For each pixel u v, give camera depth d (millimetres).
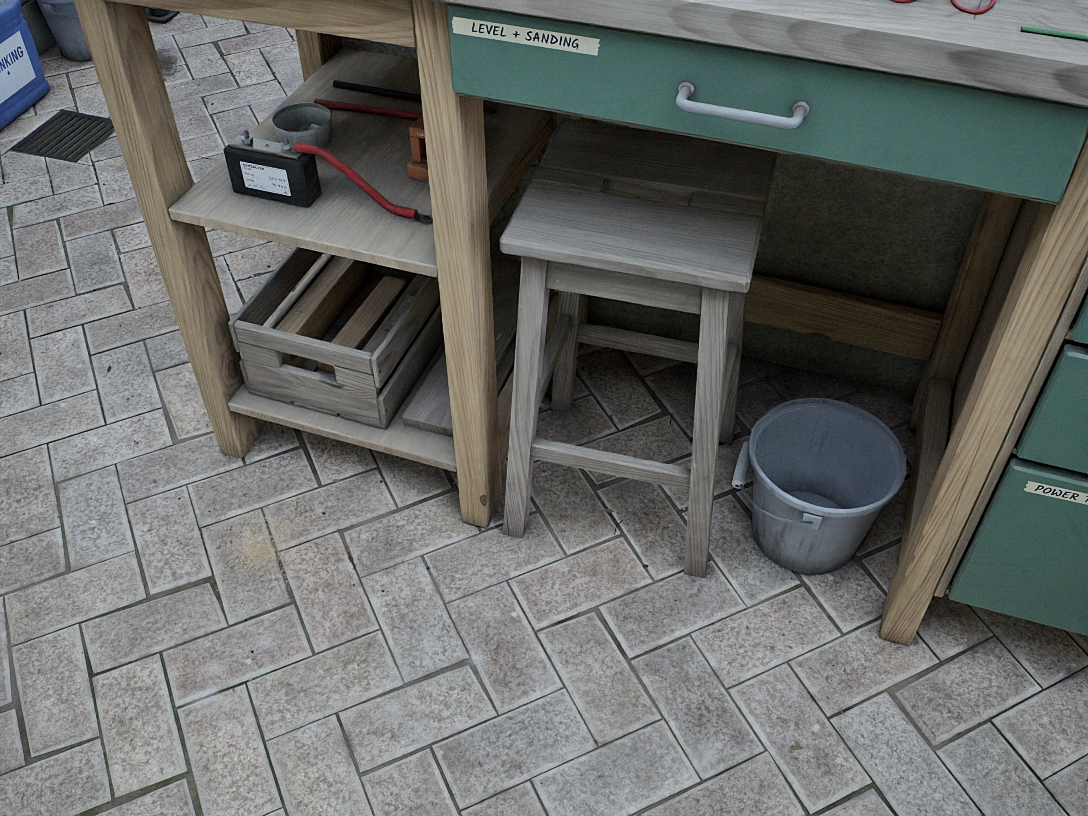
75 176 2344
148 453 1742
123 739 1366
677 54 956
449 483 1695
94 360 1904
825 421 1577
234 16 1119
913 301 1704
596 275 1253
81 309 2004
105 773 1335
